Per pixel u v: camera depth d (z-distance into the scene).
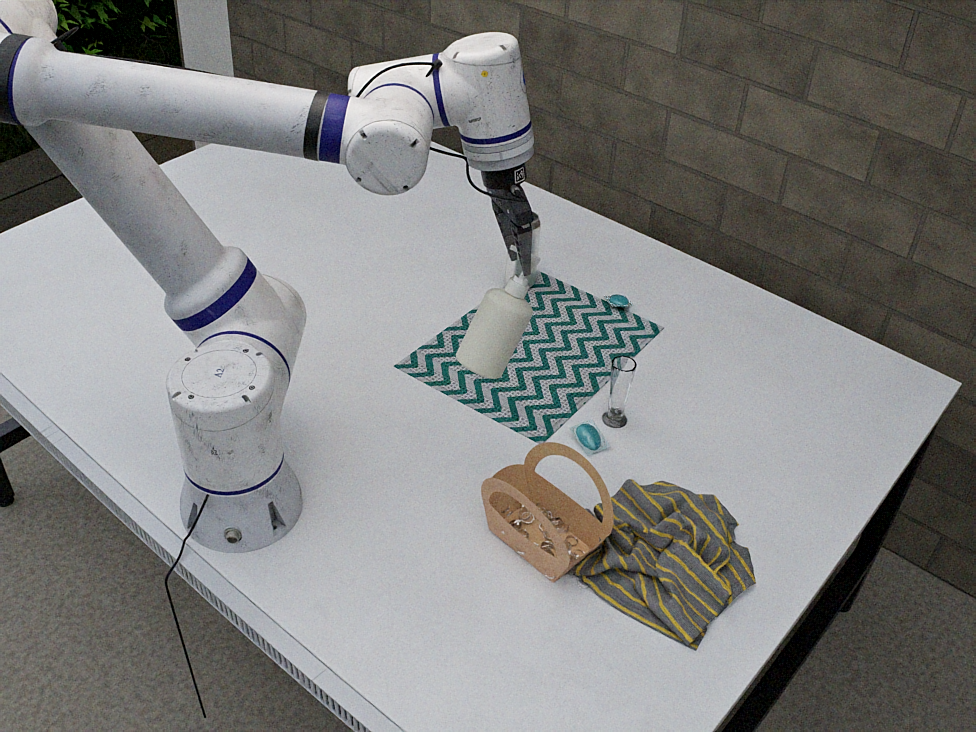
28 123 1.169
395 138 1.144
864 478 1.689
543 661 1.380
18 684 2.100
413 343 1.937
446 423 1.761
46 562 2.374
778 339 1.996
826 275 2.261
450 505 1.608
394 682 1.344
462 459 1.692
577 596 1.473
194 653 2.195
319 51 3.100
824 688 2.181
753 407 1.827
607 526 1.491
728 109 2.228
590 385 1.854
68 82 1.138
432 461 1.686
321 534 1.548
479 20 2.598
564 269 2.163
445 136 2.903
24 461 2.642
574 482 1.660
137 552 2.416
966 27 1.781
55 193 4.038
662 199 2.482
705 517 1.553
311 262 2.147
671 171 2.421
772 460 1.717
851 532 1.589
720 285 2.141
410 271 2.133
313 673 1.352
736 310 2.070
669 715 1.317
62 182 4.113
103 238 2.200
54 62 1.141
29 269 2.094
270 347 1.499
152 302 2.013
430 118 1.229
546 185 2.727
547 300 2.064
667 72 2.290
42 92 1.140
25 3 1.252
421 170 1.172
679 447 1.735
